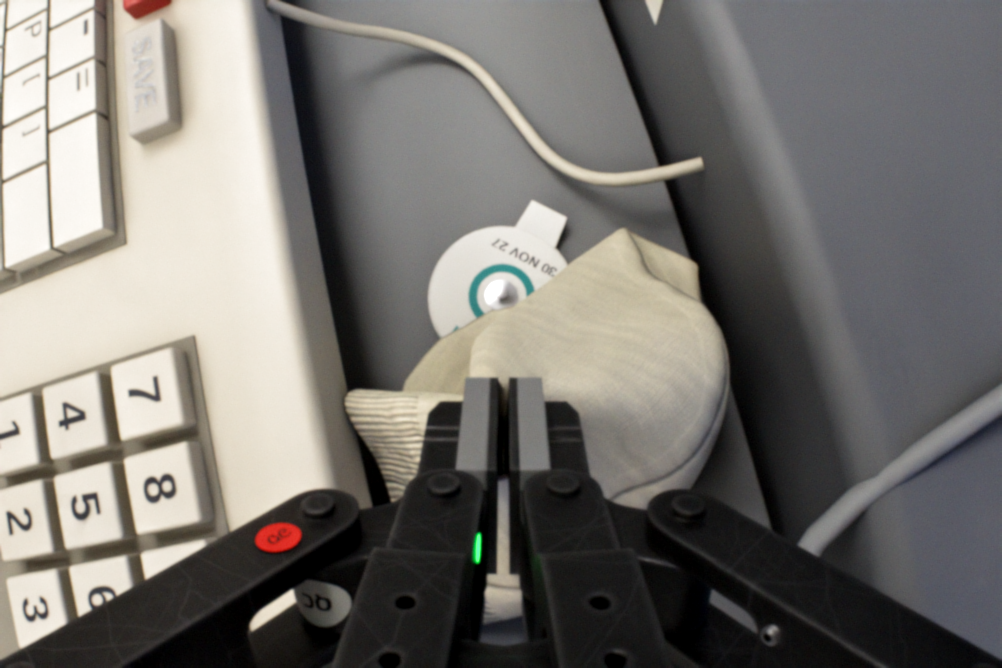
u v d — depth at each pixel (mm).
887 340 166
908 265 169
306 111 245
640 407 165
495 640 211
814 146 175
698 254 240
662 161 252
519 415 137
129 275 192
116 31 208
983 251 169
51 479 184
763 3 184
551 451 133
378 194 239
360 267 234
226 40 195
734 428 222
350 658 76
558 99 244
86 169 192
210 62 194
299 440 173
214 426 181
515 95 245
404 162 241
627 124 242
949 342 165
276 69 206
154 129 193
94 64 199
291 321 178
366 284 233
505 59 247
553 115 243
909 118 177
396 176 240
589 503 110
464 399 143
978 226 171
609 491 181
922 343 165
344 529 104
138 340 188
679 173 214
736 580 95
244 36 194
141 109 192
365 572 89
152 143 198
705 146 207
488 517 124
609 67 246
